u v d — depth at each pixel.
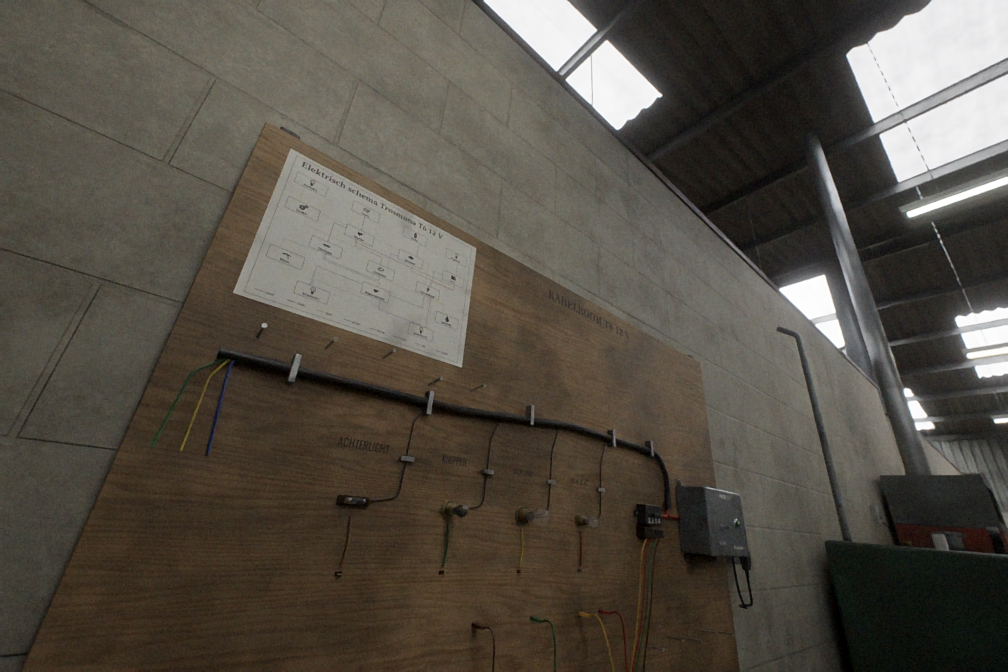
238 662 0.492
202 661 0.472
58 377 0.494
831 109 4.336
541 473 0.887
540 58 1.491
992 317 8.022
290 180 0.702
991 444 11.745
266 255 0.643
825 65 3.843
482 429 0.819
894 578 1.665
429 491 0.710
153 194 0.610
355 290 0.724
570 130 1.503
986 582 1.483
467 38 1.243
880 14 3.232
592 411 1.058
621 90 4.063
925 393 10.798
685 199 2.068
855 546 1.786
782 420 2.120
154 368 0.518
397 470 0.684
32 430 0.469
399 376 0.734
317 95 0.843
